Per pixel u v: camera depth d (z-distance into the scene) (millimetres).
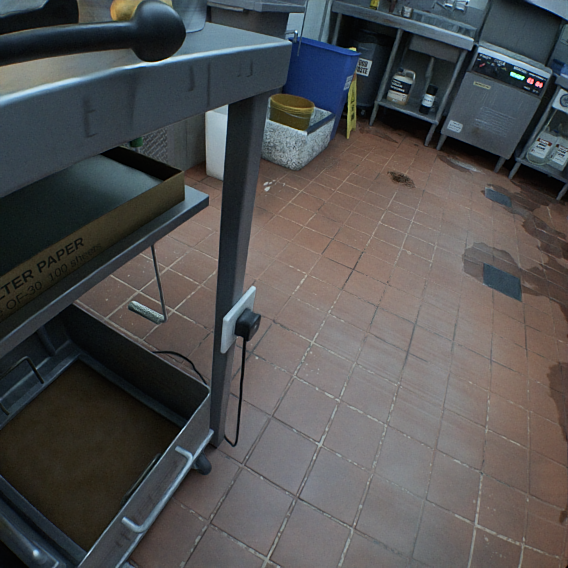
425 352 1244
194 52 201
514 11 2457
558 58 2524
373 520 817
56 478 643
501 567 752
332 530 788
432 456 963
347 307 1346
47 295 261
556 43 2410
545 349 1354
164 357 1060
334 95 2294
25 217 293
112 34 140
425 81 3117
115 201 331
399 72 2822
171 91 194
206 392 667
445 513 847
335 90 2270
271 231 1630
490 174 2733
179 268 1351
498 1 2472
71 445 696
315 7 2374
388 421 1026
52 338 829
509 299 1555
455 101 2602
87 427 730
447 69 3036
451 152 2938
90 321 743
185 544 721
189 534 737
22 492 608
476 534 813
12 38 113
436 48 2529
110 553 509
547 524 838
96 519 606
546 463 981
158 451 723
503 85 2379
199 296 1263
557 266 1861
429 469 933
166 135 1717
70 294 272
